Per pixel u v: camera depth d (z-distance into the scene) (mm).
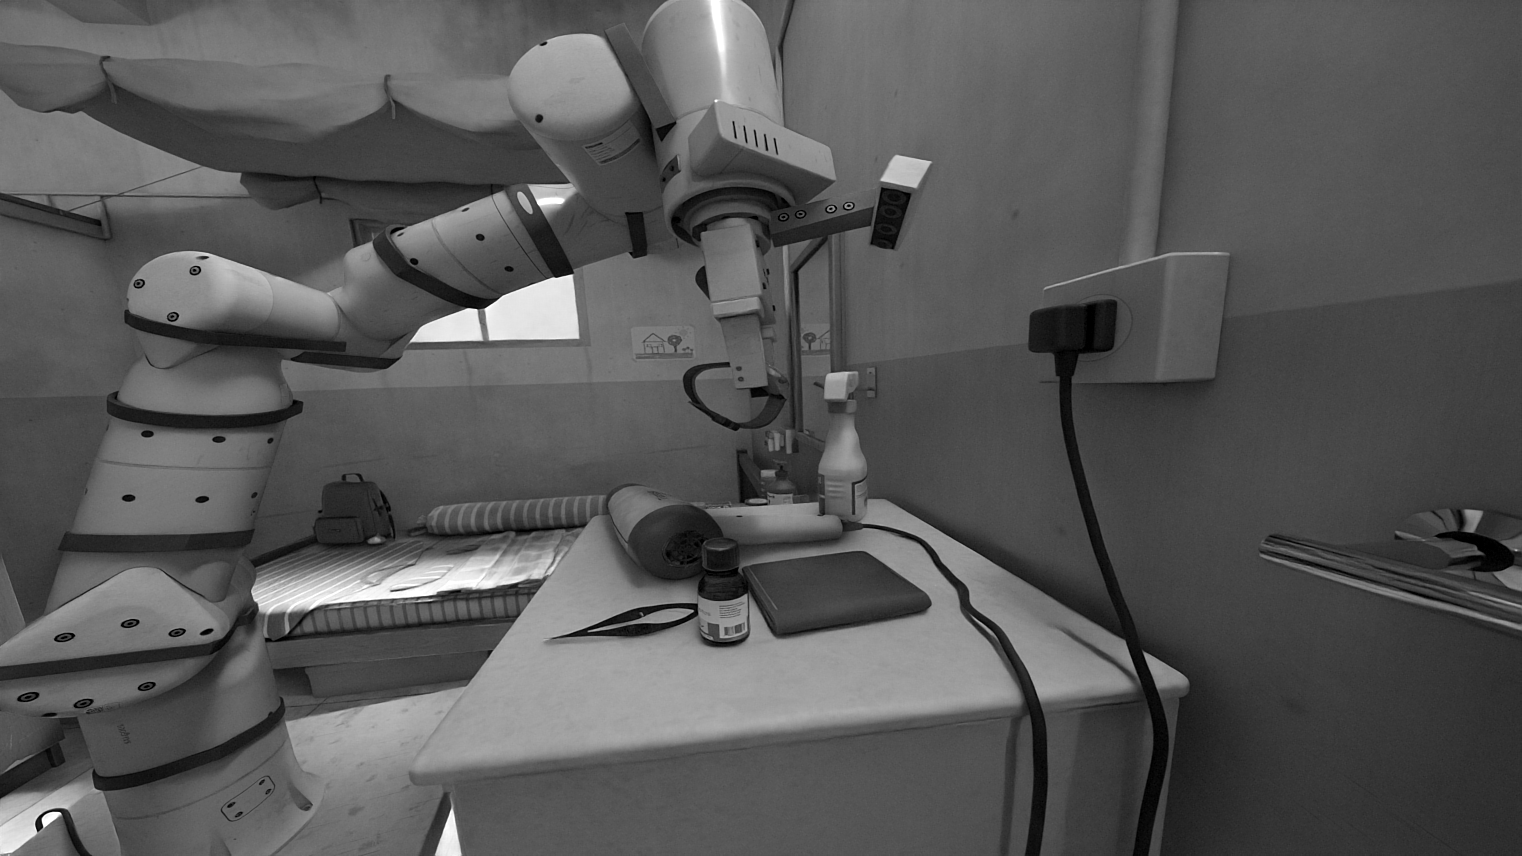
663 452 2155
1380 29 173
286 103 1106
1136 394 278
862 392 725
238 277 375
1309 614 206
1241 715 235
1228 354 229
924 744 229
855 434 518
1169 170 251
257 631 510
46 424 1573
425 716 682
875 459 692
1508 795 157
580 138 321
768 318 349
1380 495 182
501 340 2016
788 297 1167
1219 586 241
